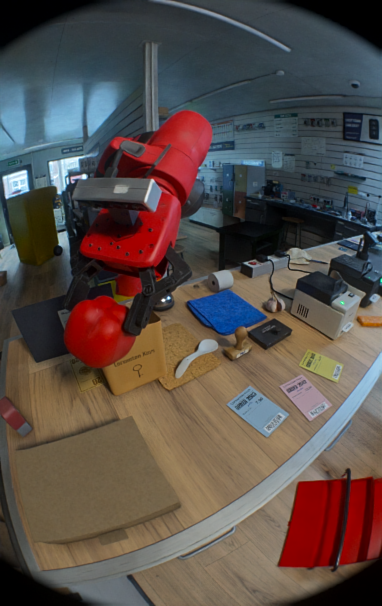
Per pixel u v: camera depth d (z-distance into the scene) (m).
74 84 1.473
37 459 0.242
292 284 0.855
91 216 1.803
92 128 3.643
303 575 0.391
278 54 1.037
